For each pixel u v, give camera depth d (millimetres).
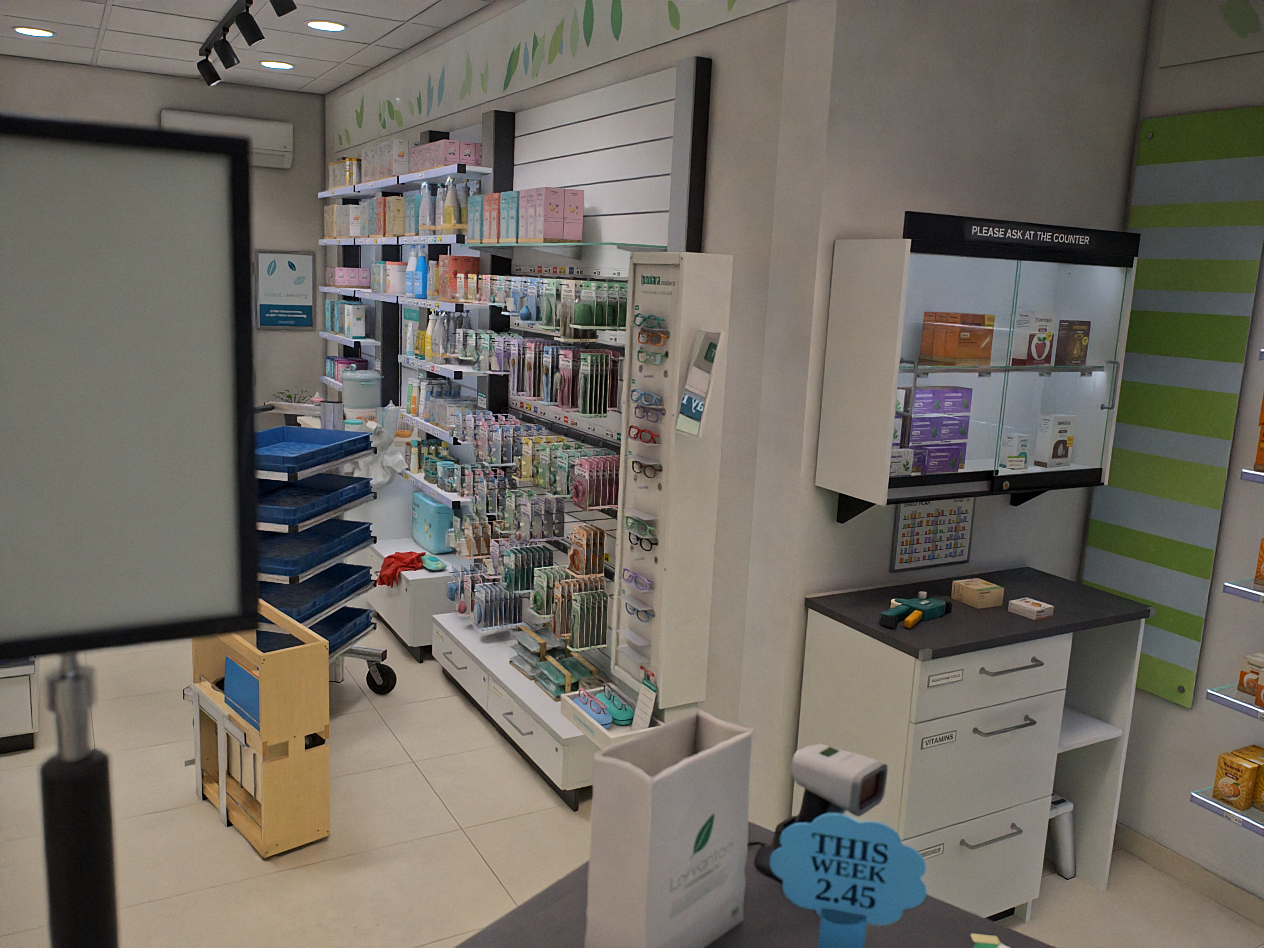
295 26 5090
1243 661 2799
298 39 5384
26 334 558
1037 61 2923
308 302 7316
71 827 599
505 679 3788
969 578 3122
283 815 3042
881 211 2743
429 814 3347
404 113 5579
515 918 1217
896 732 2567
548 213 3545
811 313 2697
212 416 612
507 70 4336
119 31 5412
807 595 2859
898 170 2746
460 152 4377
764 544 2926
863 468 2625
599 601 3396
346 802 3398
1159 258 3111
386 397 5843
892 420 2539
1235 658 2991
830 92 2592
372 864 3053
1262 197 2840
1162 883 3148
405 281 5142
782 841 1160
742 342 2971
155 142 567
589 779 3408
